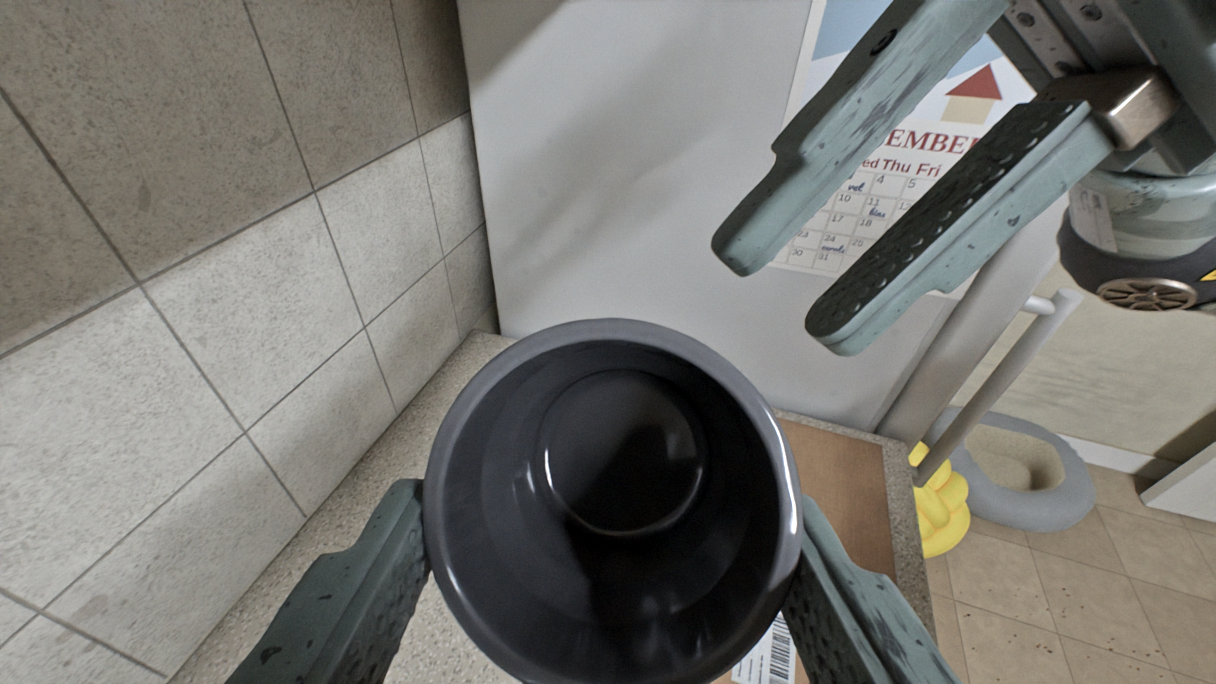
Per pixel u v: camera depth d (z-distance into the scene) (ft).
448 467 0.346
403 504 0.345
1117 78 0.345
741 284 1.847
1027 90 1.233
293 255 1.355
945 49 0.329
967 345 1.703
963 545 4.826
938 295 1.626
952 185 0.407
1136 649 4.175
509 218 2.011
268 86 1.175
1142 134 0.342
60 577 1.014
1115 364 4.897
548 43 1.540
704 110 1.512
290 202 1.306
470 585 0.349
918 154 1.396
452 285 2.165
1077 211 0.888
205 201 1.103
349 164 1.462
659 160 1.655
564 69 1.573
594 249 1.968
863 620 0.269
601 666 0.344
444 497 0.345
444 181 1.925
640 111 1.576
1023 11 0.369
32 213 0.842
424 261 1.928
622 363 0.457
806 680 1.334
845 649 0.263
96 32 0.863
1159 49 0.315
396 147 1.630
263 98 1.170
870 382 1.929
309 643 0.241
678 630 0.370
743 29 1.351
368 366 1.765
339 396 1.662
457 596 0.334
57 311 0.905
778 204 0.376
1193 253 0.833
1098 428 5.378
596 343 0.367
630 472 0.567
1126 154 0.431
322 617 0.255
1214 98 0.317
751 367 2.078
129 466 1.088
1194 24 0.290
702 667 0.316
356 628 0.254
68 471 0.982
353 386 1.716
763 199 0.387
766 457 0.333
